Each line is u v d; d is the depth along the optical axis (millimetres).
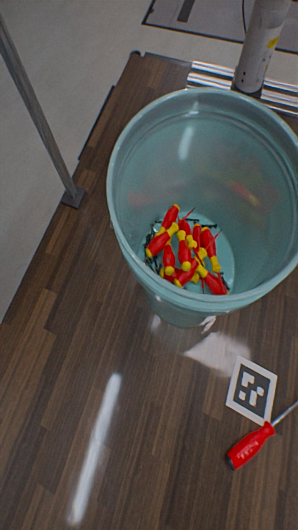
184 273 509
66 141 1711
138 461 457
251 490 432
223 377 497
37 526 432
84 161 712
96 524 429
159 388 497
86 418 486
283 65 1849
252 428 464
